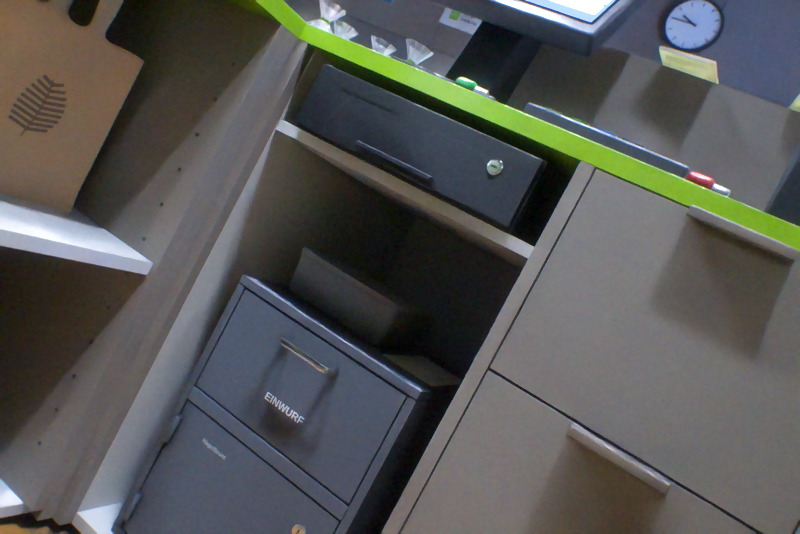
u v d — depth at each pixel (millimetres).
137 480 1160
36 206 1050
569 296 882
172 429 1137
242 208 1161
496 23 1125
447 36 6662
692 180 866
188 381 1152
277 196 1226
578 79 1267
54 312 1159
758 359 788
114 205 1146
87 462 1144
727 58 5628
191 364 1242
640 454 820
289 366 1083
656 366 829
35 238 895
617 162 887
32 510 1108
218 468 1103
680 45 5761
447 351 1653
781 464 763
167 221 1096
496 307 1624
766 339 789
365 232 1556
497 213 937
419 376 1080
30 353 1165
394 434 997
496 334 912
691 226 839
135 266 1063
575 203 899
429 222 1634
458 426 911
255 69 1077
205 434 1123
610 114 1233
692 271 831
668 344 828
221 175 1115
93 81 1064
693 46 5719
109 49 1062
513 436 881
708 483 788
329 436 1037
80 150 1096
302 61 1118
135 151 1148
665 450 810
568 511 841
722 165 1147
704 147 1163
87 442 1141
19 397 1159
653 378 828
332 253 1477
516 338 900
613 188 883
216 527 1087
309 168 1267
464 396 915
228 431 1110
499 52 1165
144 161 1136
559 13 1076
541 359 883
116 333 1099
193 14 1147
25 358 1168
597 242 880
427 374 1133
